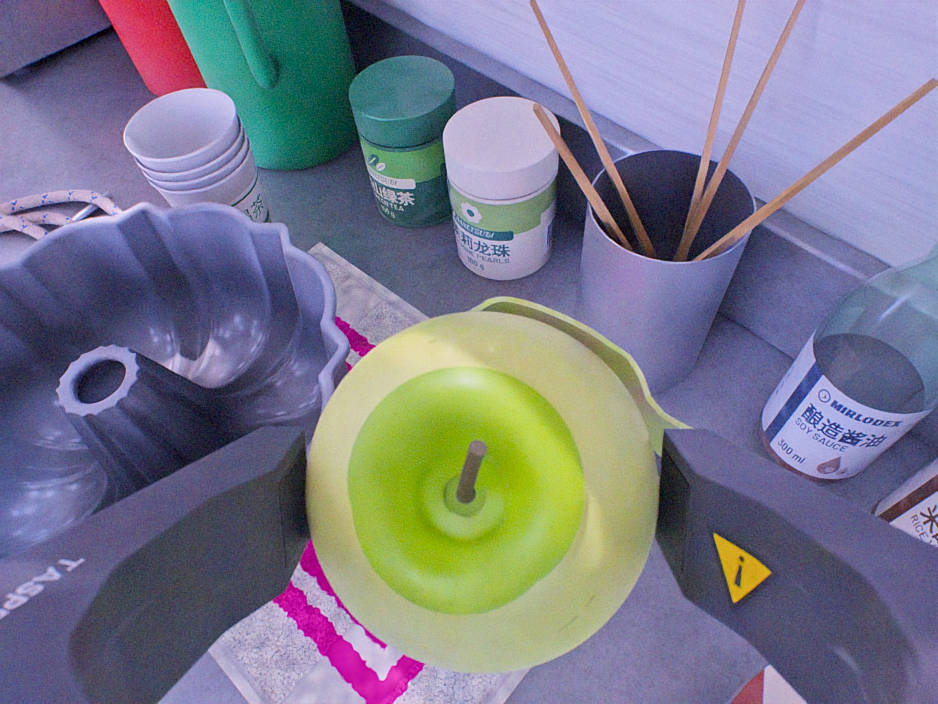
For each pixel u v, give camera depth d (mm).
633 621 333
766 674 228
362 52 585
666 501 125
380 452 109
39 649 68
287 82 492
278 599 351
